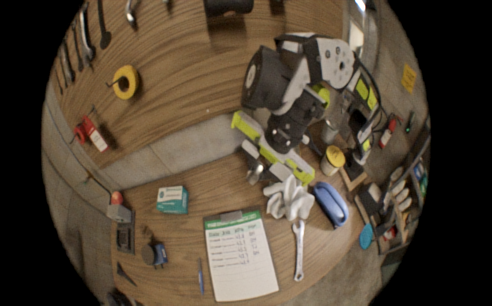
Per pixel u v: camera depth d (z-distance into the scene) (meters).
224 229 0.347
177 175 0.519
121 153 0.323
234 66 0.298
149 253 0.229
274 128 0.161
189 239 0.330
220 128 0.446
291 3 0.181
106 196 0.452
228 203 0.413
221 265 0.263
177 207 0.358
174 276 0.224
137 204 0.419
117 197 0.375
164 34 0.178
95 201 0.430
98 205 0.479
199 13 0.175
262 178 0.245
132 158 0.379
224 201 0.420
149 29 0.150
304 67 0.083
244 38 0.250
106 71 0.142
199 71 0.277
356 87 0.089
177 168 0.510
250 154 0.224
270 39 0.264
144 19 0.124
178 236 0.335
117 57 0.143
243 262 0.266
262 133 0.198
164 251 0.281
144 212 0.394
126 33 0.119
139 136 0.322
